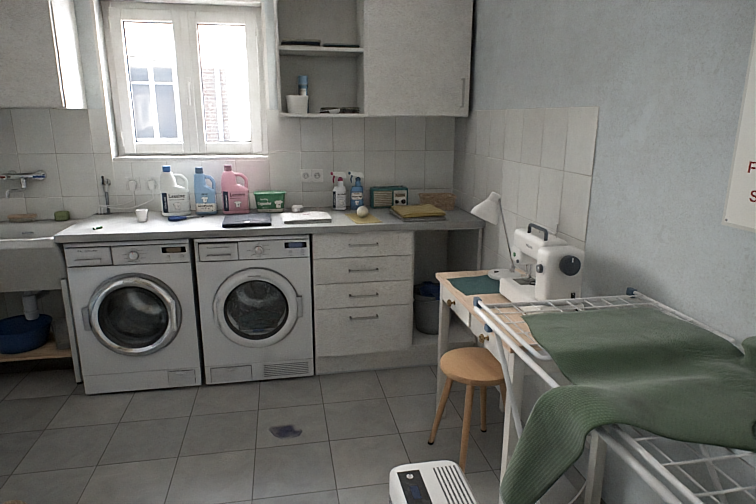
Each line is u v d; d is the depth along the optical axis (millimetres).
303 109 2986
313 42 2891
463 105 3026
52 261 2708
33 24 2580
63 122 3000
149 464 2278
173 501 2060
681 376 1137
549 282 1803
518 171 2534
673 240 1552
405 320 3028
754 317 1294
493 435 2494
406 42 2918
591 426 945
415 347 3104
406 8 2875
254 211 3209
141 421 2600
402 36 2906
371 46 2889
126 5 3033
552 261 1784
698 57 1431
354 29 3145
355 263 2889
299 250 2832
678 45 1500
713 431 907
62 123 3001
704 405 988
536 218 2375
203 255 2745
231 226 2744
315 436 2482
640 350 1227
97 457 2324
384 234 2879
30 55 2610
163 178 2995
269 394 2856
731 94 1332
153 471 2234
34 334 2935
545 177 2278
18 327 3125
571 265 1765
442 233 3565
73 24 2853
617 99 1779
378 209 3292
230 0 3008
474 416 2652
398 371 3119
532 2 2334
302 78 3068
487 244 2959
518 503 1219
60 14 2685
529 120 2402
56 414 2661
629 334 1309
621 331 1327
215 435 2487
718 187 1384
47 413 2667
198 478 2191
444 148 3444
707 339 1281
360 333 2996
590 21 1912
